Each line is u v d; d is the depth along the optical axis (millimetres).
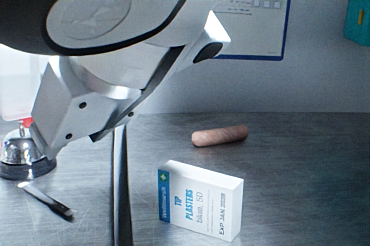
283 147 789
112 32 193
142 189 585
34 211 449
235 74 926
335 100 1055
